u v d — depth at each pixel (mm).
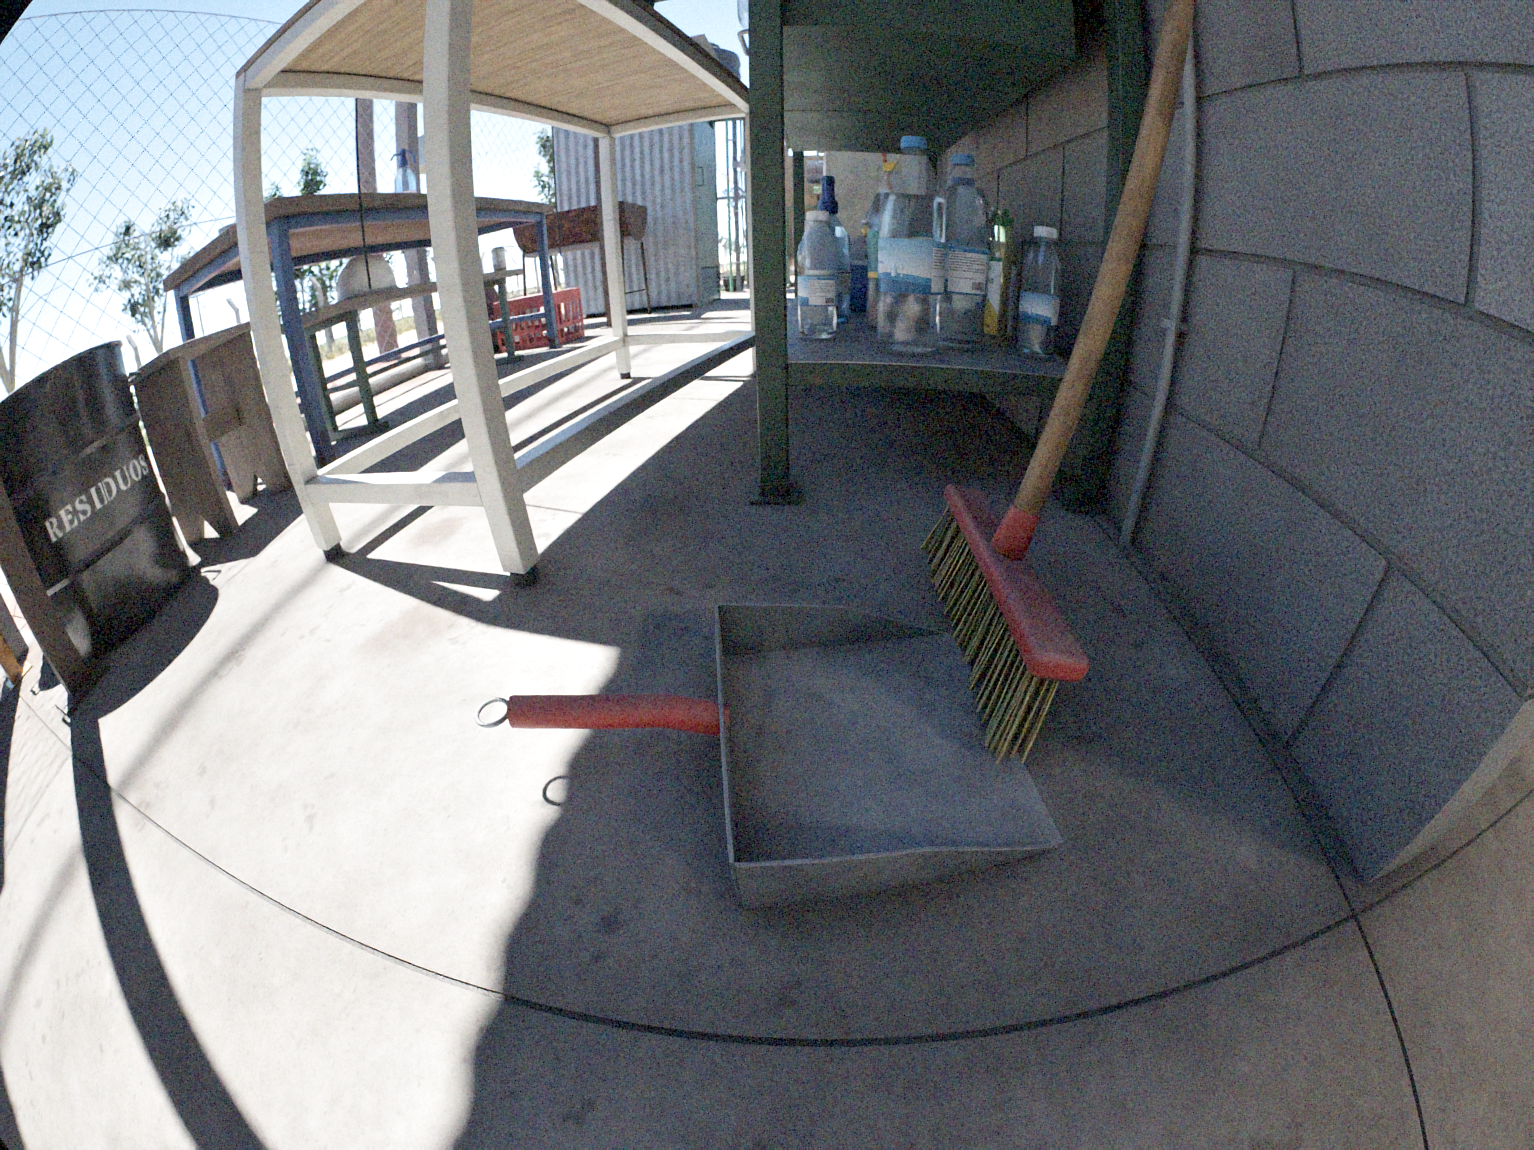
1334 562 316
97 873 173
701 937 282
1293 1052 156
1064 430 388
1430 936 165
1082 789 361
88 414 339
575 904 294
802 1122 190
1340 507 306
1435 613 206
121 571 460
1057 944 265
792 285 6567
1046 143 748
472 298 421
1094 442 704
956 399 1296
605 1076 205
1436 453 196
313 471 611
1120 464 700
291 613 554
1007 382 671
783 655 498
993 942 272
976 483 836
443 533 729
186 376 602
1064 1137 164
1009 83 575
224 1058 126
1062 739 404
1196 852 299
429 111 299
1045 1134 168
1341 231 233
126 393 439
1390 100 114
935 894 304
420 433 829
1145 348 597
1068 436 391
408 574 631
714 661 494
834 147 1166
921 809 358
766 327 643
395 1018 205
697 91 938
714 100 1019
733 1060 219
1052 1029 220
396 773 366
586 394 1429
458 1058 195
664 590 591
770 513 745
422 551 684
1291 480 370
